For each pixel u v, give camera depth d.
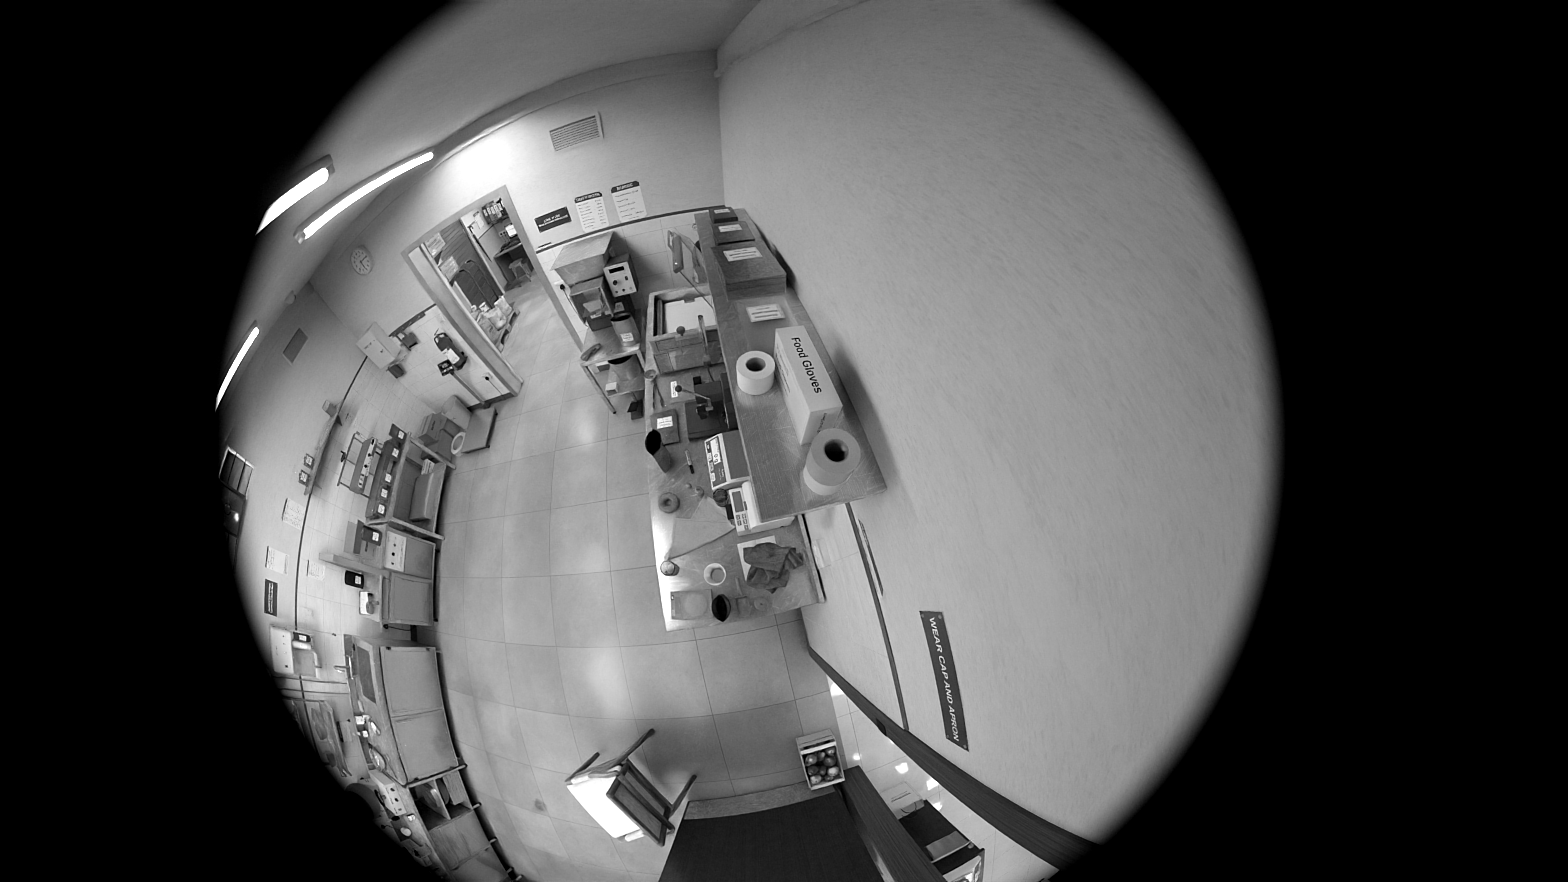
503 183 1.098
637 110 1.032
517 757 1.110
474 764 0.912
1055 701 0.137
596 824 0.889
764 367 0.620
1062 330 0.157
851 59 0.207
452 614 1.673
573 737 1.335
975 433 0.300
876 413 0.544
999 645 0.250
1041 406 0.199
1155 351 0.074
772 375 0.625
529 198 1.286
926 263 0.306
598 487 2.368
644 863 0.698
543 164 1.124
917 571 0.462
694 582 1.221
